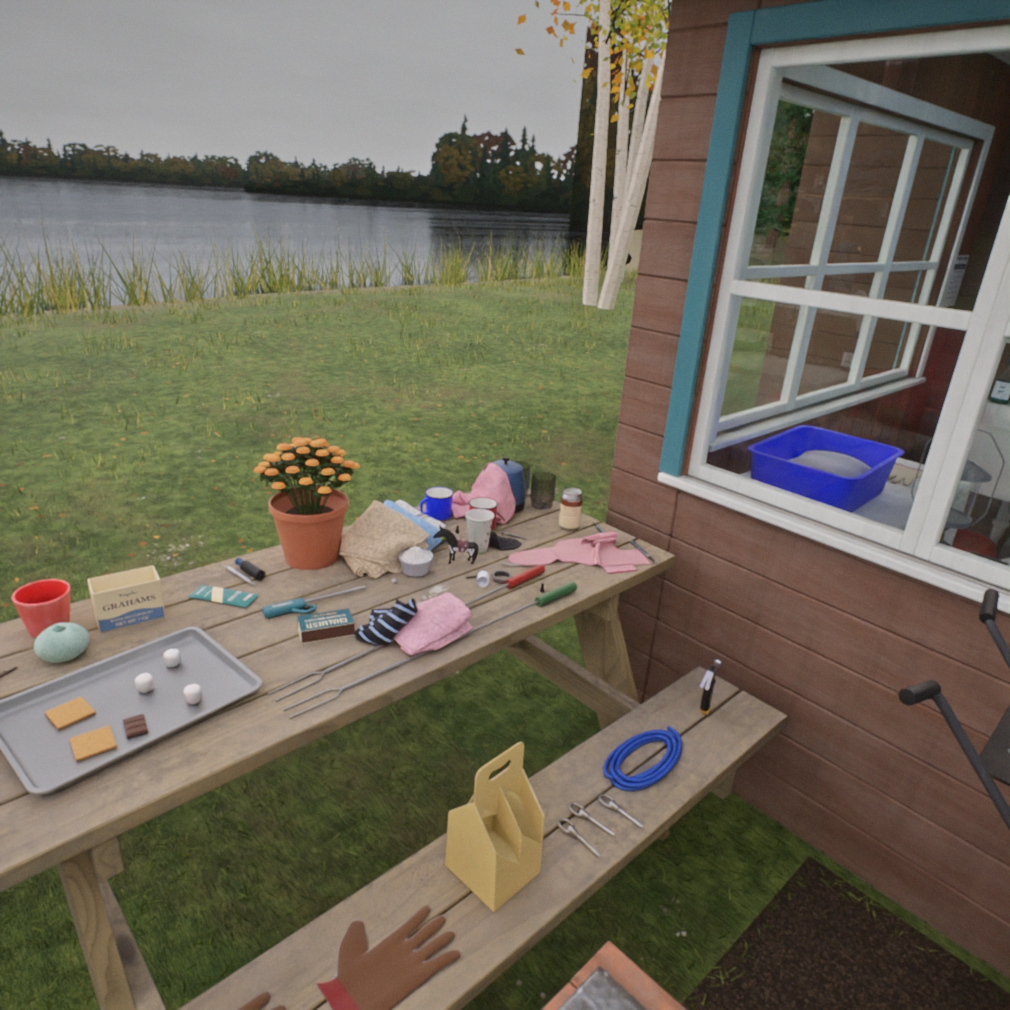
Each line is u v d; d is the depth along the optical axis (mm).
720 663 1895
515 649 2322
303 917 1795
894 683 1800
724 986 1699
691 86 1834
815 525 1864
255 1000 1179
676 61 1849
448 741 2400
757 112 1761
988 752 1231
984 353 1527
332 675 1494
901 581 1730
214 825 2033
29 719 1318
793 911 1893
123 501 3907
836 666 1906
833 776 1988
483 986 1258
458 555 2020
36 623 1520
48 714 1324
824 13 1558
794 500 1923
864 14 1503
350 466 1851
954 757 1733
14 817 1122
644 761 1755
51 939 1706
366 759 2302
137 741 1284
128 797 1172
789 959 1771
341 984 1215
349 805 2127
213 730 1325
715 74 1781
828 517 1864
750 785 2208
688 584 2207
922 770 1799
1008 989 1734
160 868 1897
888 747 1851
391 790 2190
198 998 1186
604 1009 996
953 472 1624
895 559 1706
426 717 2502
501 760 1334
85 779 1201
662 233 1993
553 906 1379
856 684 1876
